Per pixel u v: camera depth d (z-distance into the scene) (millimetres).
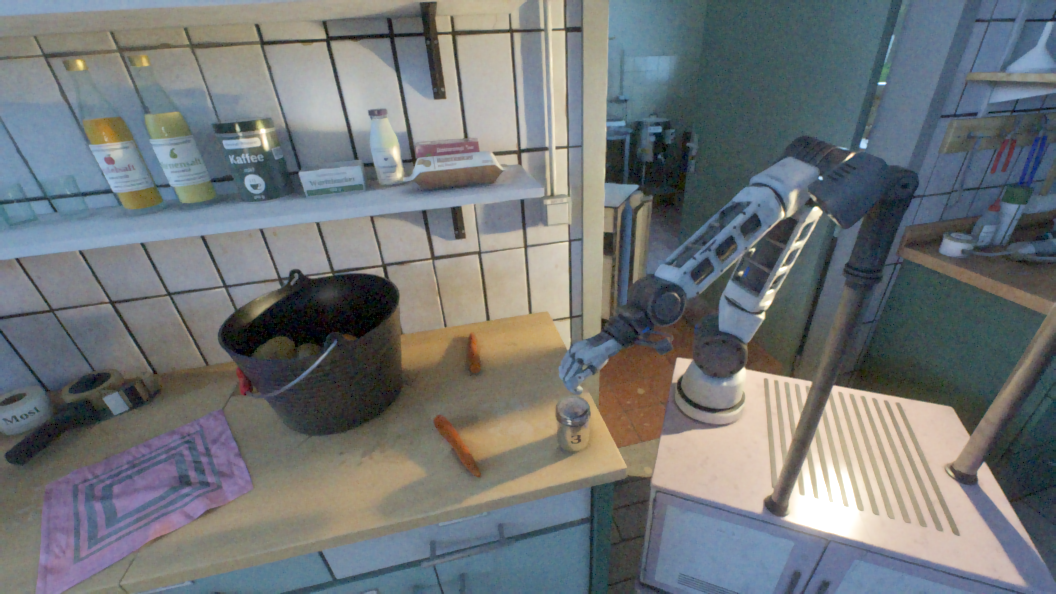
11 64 741
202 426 878
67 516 700
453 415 879
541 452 783
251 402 942
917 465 978
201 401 953
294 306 953
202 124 853
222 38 797
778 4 1626
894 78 1302
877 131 1382
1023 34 1194
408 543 766
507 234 1120
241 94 845
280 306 931
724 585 1049
